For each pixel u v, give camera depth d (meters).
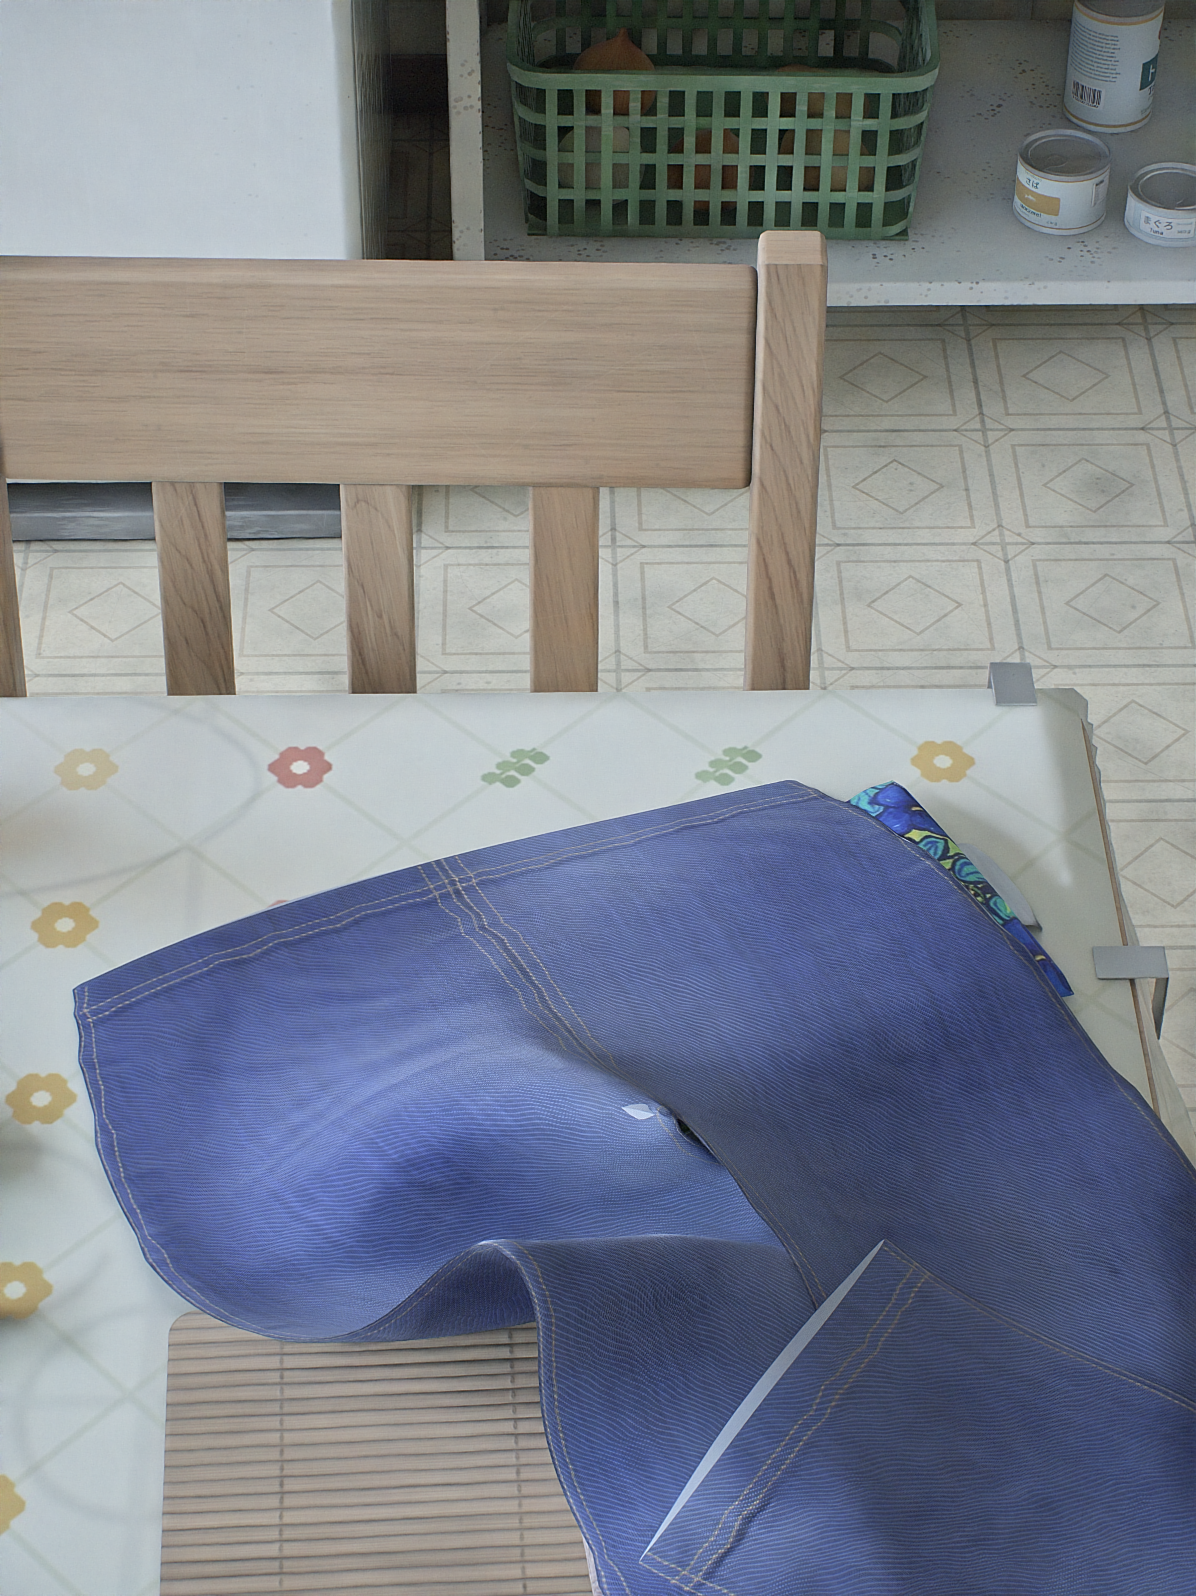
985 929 1.392
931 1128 1.331
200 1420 1.225
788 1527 1.163
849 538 2.766
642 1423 1.190
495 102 3.066
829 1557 1.154
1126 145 3.017
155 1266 1.273
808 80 2.788
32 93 2.482
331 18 2.448
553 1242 1.185
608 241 2.901
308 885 1.436
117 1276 1.280
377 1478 1.207
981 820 1.467
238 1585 1.174
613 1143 1.271
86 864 1.445
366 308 1.544
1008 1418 1.218
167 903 1.427
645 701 1.524
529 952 1.384
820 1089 1.335
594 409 1.570
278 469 1.588
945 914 1.397
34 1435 1.225
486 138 3.021
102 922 1.419
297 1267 1.276
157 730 1.508
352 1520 1.194
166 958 1.400
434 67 3.211
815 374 1.555
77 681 2.630
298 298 1.542
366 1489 1.204
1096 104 3.019
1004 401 2.906
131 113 2.494
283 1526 1.192
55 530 2.746
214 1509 1.197
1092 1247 1.284
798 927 1.392
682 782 1.484
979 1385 1.226
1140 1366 1.242
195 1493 1.202
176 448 1.583
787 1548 1.156
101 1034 1.368
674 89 2.796
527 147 2.853
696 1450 1.188
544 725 1.512
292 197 2.541
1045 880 1.440
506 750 1.499
